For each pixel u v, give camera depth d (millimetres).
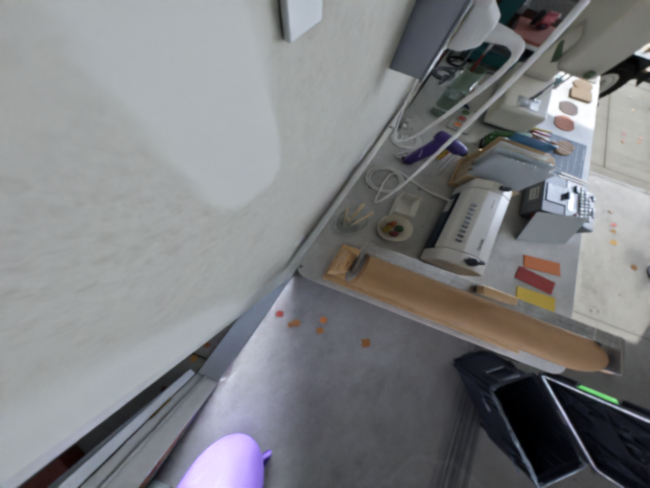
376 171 475
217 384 877
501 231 451
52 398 54
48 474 698
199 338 151
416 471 842
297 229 256
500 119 537
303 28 50
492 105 561
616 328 1151
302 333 980
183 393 755
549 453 767
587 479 892
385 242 413
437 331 1047
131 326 66
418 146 510
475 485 846
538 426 851
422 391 946
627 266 1307
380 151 498
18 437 52
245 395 873
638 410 601
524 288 407
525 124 527
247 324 965
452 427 908
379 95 203
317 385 912
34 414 52
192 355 904
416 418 907
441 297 246
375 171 475
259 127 63
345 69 94
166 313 82
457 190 451
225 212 76
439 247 362
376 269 251
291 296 1034
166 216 51
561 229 434
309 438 845
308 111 86
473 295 265
